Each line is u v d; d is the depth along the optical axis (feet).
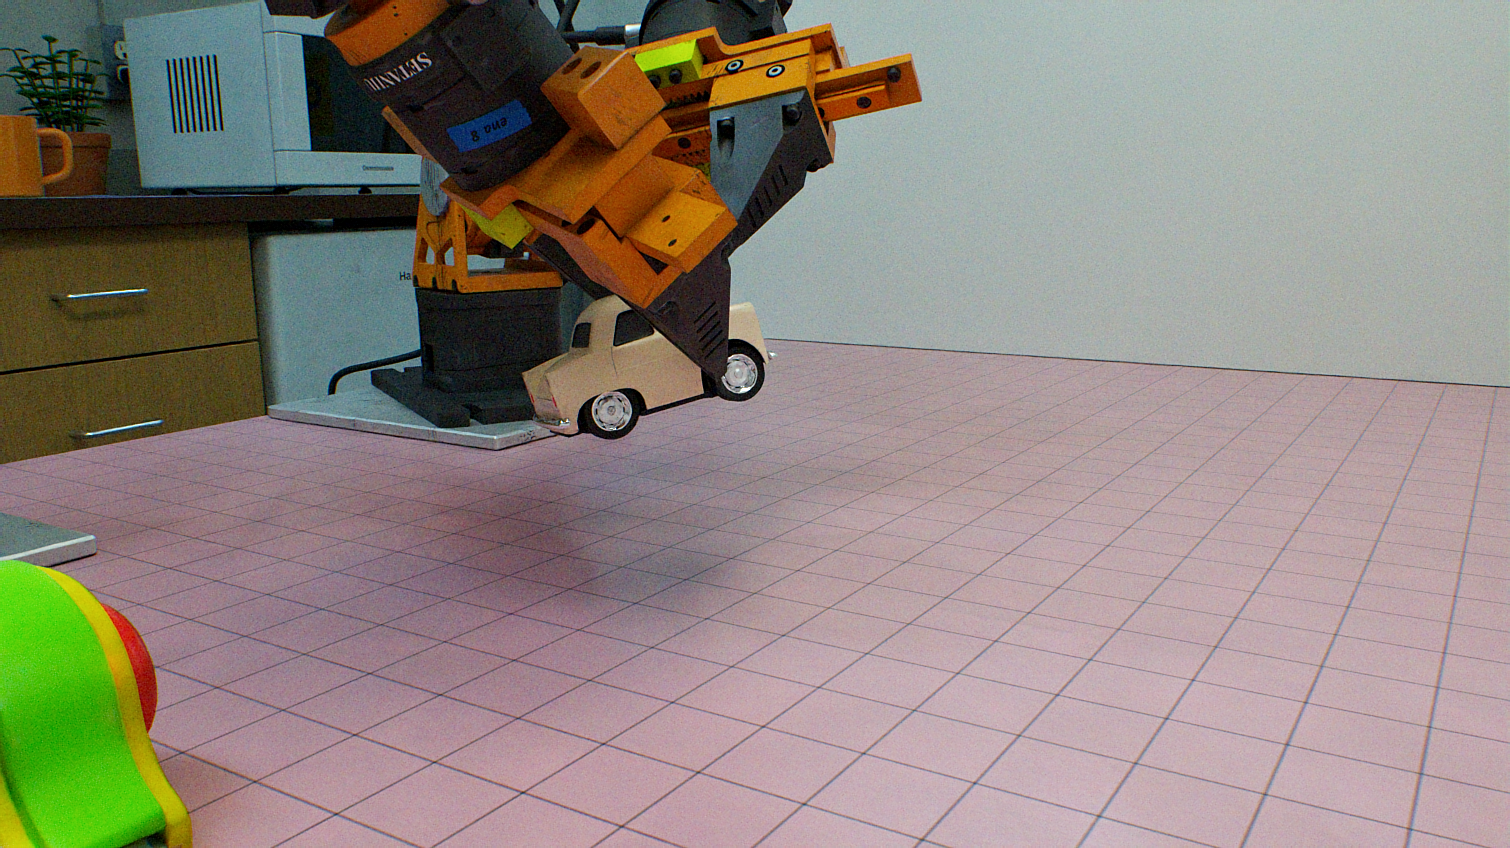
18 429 4.549
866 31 3.616
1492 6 2.774
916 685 1.200
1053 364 3.354
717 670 1.244
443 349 2.597
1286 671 1.224
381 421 2.477
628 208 1.159
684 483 2.040
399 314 6.059
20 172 4.756
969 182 3.526
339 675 1.242
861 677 1.222
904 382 3.073
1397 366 3.009
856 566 1.581
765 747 1.071
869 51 3.622
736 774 1.022
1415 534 1.695
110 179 6.678
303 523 1.819
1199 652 1.277
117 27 6.545
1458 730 1.088
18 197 4.775
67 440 4.713
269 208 5.286
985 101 3.457
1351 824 0.931
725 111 1.611
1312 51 2.988
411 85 1.167
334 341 5.726
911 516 1.818
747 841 0.917
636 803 0.975
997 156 3.467
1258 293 3.154
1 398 4.485
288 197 5.365
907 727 1.107
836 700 1.167
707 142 1.696
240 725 1.128
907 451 2.268
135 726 0.902
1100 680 1.207
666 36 1.717
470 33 1.129
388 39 1.141
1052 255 3.431
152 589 1.521
